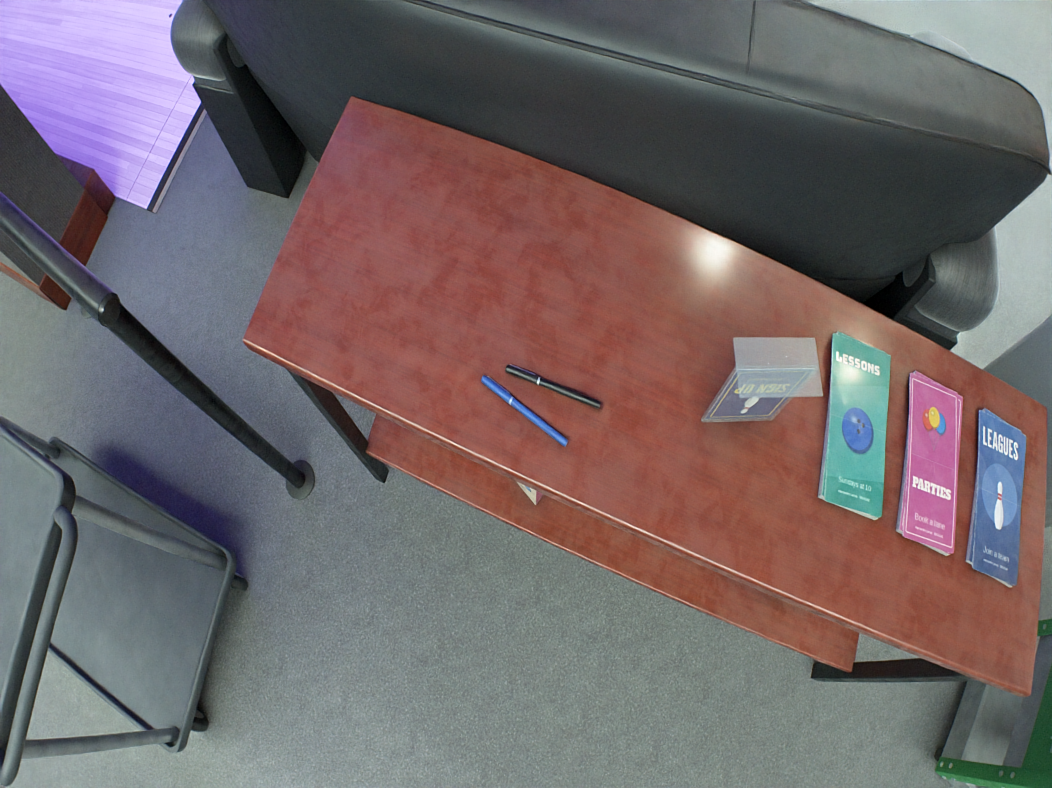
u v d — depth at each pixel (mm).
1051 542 1486
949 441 798
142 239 1820
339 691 1441
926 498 777
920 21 2066
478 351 860
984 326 1688
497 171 943
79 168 1739
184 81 2004
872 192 919
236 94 1445
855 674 1199
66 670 1437
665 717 1415
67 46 2122
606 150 975
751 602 1273
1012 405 823
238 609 1496
